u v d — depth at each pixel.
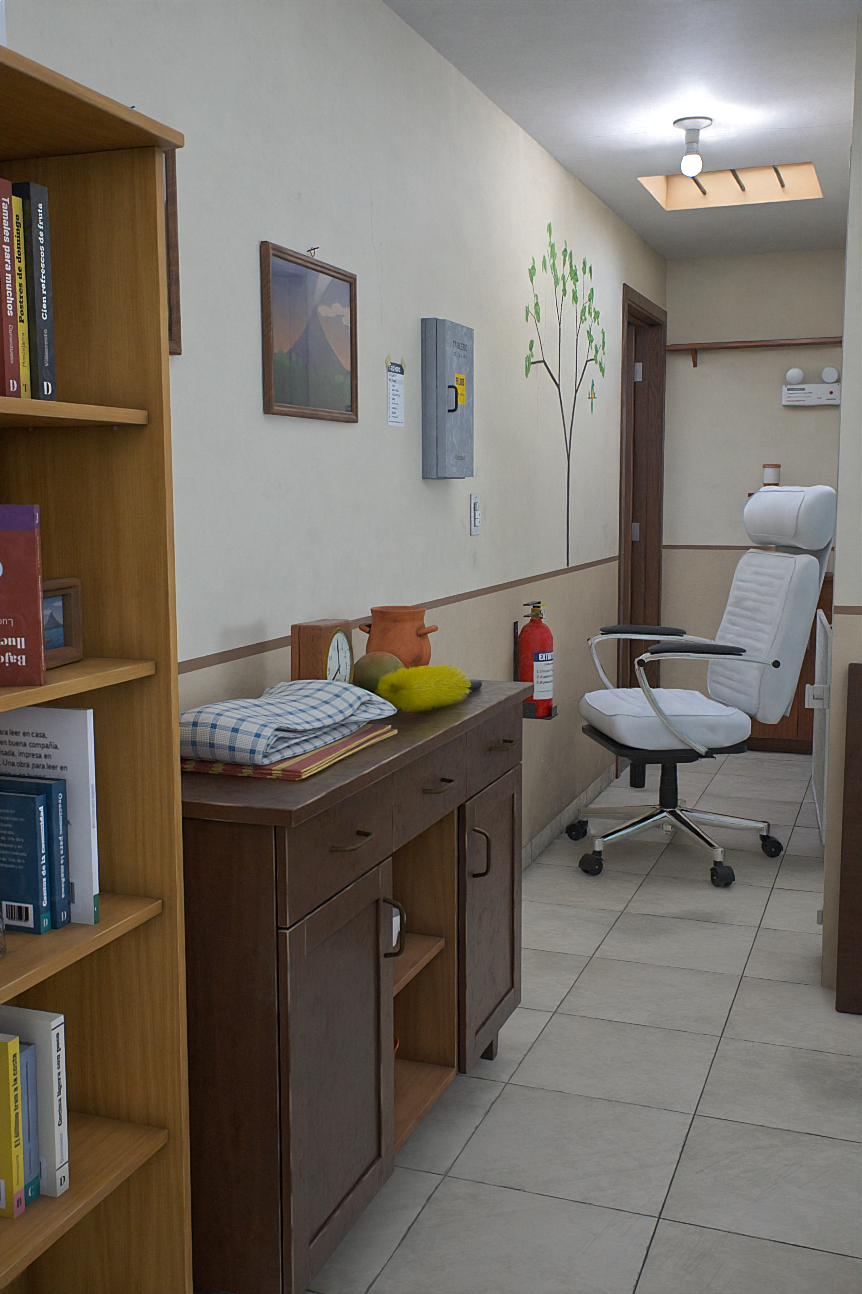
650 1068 2.875
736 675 4.431
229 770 1.947
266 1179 1.849
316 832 1.866
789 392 6.162
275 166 2.501
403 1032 2.601
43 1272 1.883
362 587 2.974
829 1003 3.232
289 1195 1.840
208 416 2.298
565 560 4.721
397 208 3.086
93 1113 1.821
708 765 5.956
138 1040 1.780
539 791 4.503
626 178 4.662
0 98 1.424
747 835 4.769
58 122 1.516
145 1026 1.773
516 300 4.022
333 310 2.745
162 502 1.671
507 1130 2.602
